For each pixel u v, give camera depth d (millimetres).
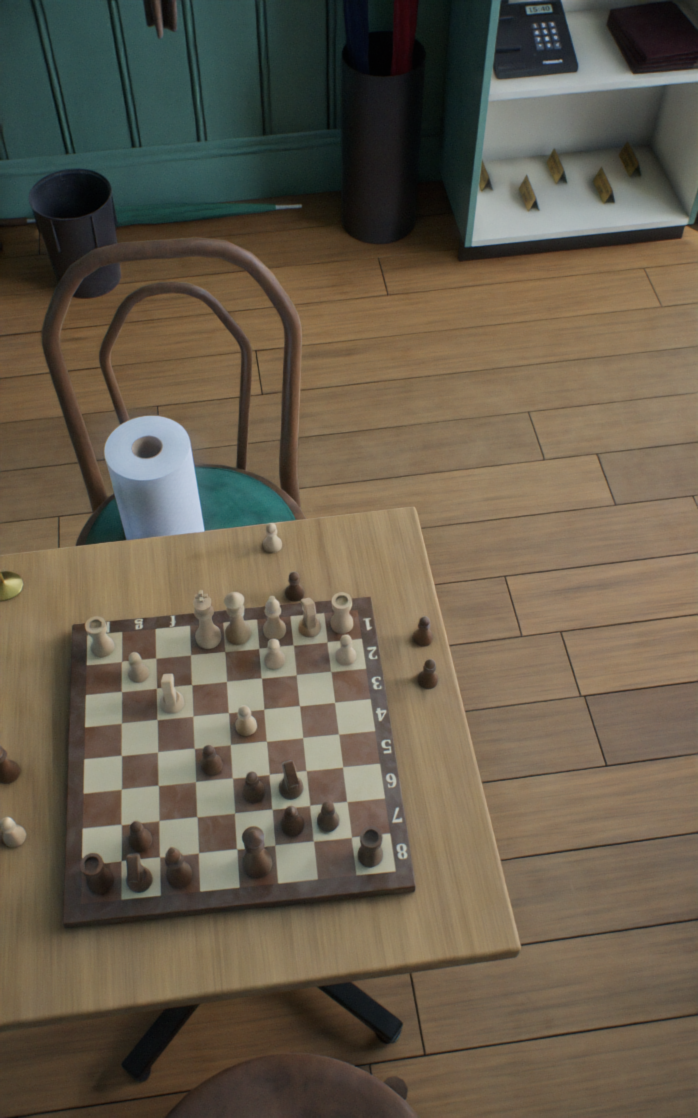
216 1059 1805
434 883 1215
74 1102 1771
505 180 2975
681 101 2830
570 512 2444
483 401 2642
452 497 2474
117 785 1271
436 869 1224
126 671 1358
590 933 1912
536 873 1975
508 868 1981
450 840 1243
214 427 2609
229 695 1336
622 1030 1820
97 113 2859
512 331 2779
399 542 1484
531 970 1878
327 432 2594
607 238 2938
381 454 2551
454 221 3033
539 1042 1812
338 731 1306
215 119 2917
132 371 2721
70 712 1326
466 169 2729
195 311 2842
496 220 2879
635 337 2759
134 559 1475
